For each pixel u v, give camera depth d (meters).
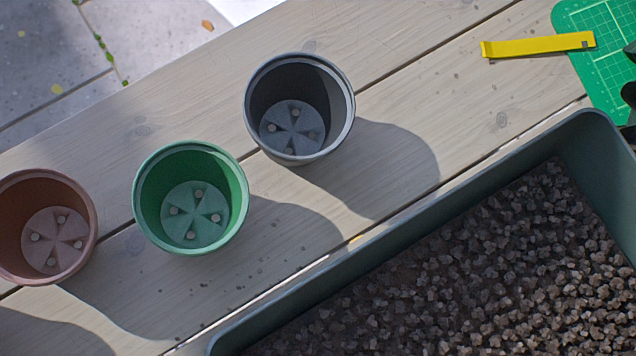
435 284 0.664
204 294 0.699
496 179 0.681
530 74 0.772
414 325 0.657
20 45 1.596
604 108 0.769
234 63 0.743
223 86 0.738
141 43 1.623
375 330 0.652
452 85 0.761
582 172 0.701
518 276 0.679
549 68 0.775
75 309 0.685
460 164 0.746
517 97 0.765
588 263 0.681
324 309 0.653
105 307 0.688
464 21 0.775
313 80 0.699
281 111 0.736
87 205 0.633
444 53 0.767
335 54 0.755
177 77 0.735
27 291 0.684
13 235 0.674
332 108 0.707
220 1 1.644
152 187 0.668
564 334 0.669
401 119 0.749
